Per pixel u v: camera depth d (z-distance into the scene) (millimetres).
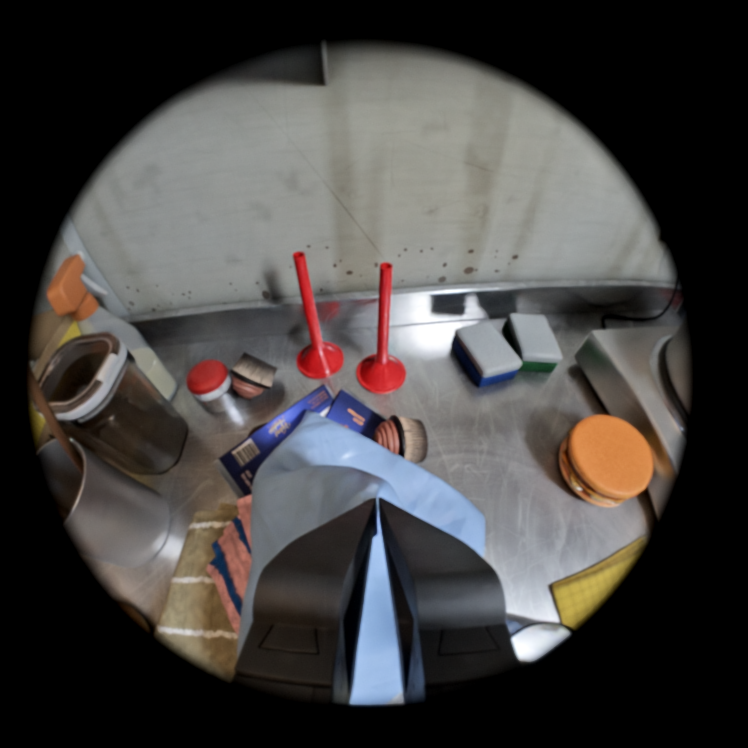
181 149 306
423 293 487
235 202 367
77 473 282
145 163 308
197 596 257
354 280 482
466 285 496
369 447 316
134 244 389
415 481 302
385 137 324
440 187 376
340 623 56
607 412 410
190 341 521
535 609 267
